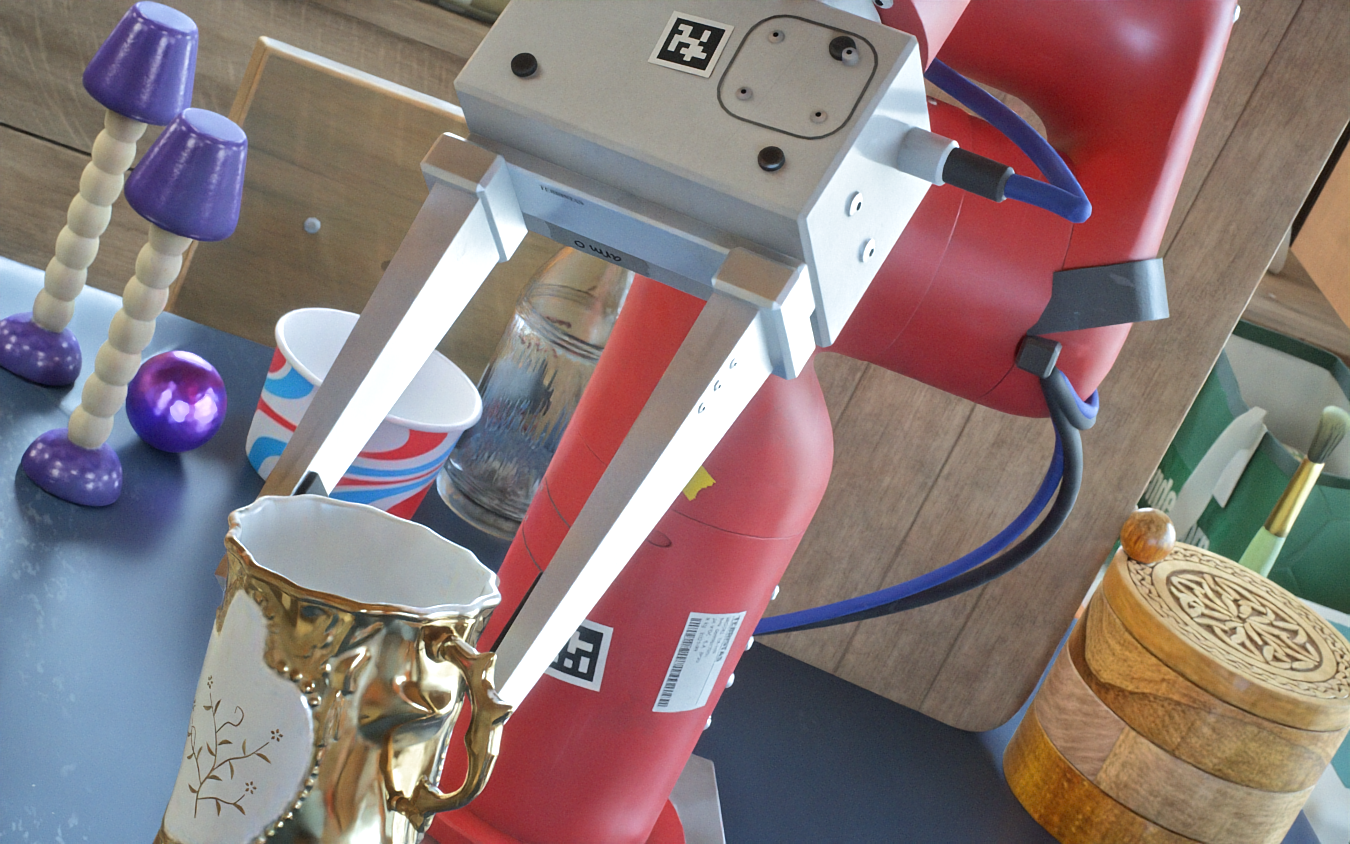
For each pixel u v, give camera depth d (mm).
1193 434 3257
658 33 818
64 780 1249
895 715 1588
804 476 1264
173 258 1402
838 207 801
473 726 731
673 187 803
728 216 801
